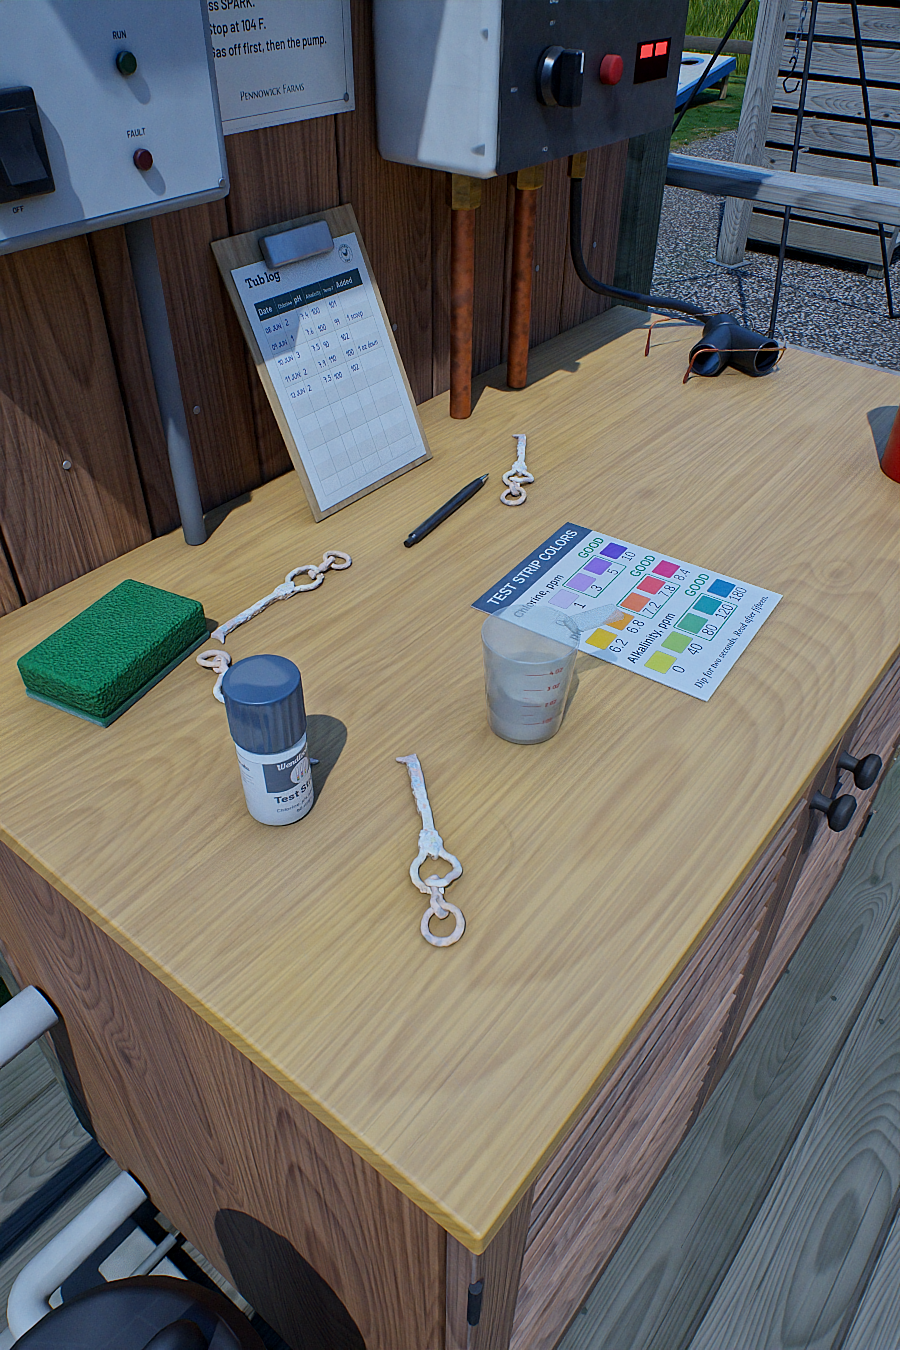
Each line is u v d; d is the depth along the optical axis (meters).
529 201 0.905
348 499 0.827
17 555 0.694
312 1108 0.431
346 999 0.460
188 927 0.492
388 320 0.846
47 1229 1.160
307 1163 0.548
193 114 0.576
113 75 0.528
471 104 0.719
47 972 0.768
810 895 1.135
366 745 0.597
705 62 7.590
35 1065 1.325
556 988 0.466
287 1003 0.458
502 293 1.042
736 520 0.814
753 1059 1.339
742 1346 1.069
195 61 0.563
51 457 0.683
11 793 0.564
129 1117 0.882
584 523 0.808
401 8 0.715
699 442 0.929
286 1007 0.457
